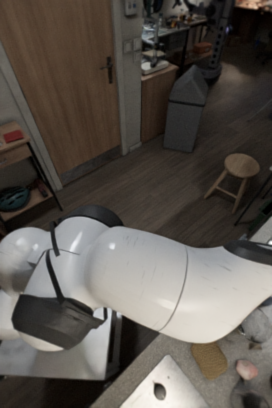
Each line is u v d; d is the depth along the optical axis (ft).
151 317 0.734
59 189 7.267
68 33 4.639
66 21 4.480
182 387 1.937
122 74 6.083
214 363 2.010
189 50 14.120
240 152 8.556
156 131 8.964
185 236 6.228
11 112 4.861
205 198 7.059
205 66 11.702
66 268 0.902
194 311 0.717
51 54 4.676
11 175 5.832
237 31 16.469
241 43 16.555
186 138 8.025
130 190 7.306
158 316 0.726
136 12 5.216
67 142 6.368
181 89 6.708
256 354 2.105
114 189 7.331
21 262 1.049
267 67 13.744
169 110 7.362
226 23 9.926
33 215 6.661
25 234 1.124
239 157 6.173
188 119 7.415
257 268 0.771
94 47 5.177
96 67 5.519
